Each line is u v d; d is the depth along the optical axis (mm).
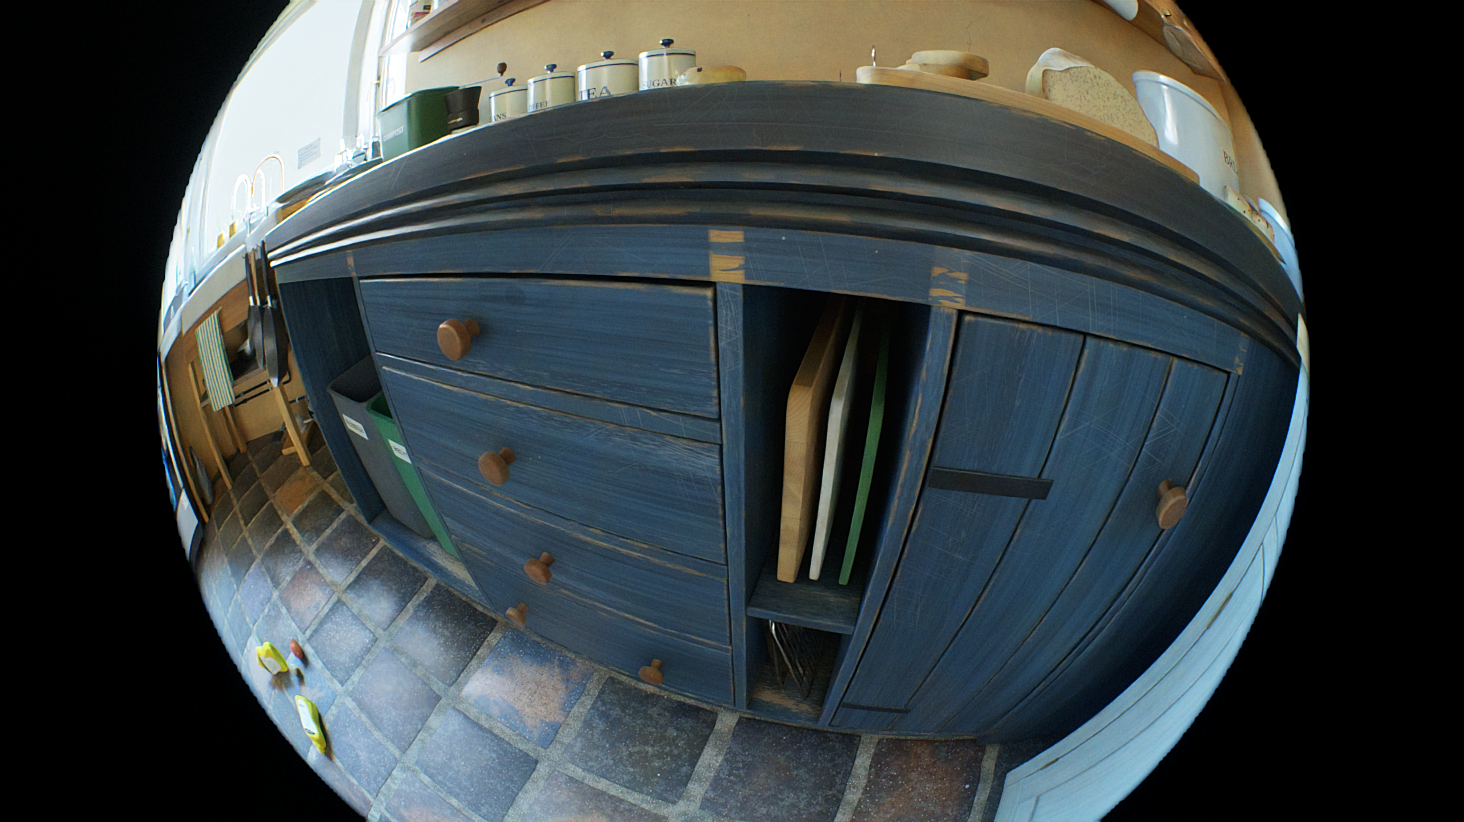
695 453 390
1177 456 243
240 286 805
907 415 363
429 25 671
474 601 814
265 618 540
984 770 491
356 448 862
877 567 389
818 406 441
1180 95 243
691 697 671
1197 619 192
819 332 488
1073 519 305
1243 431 192
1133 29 361
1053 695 427
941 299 269
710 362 345
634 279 344
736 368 339
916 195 233
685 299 328
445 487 592
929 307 286
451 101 753
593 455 433
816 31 661
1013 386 279
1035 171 199
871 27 627
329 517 1026
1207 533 244
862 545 551
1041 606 357
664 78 637
